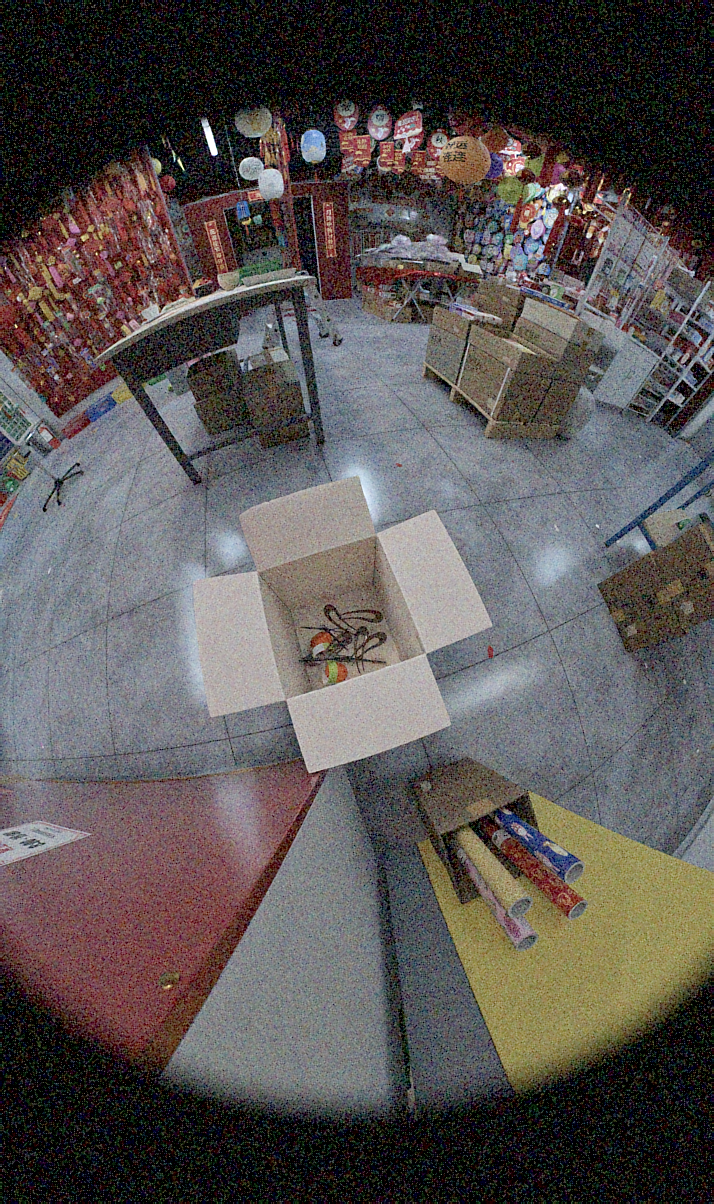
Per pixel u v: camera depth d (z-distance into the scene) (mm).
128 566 933
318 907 170
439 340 1053
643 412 1607
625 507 1027
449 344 1007
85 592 901
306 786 357
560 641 789
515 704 729
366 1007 89
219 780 497
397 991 339
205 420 1110
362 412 1220
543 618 819
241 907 93
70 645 811
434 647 488
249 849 173
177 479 1101
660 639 583
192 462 1140
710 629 756
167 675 776
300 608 839
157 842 177
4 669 751
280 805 288
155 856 146
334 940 150
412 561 538
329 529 560
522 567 886
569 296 866
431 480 1027
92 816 227
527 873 259
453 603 498
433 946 210
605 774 611
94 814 238
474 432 1165
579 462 1133
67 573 950
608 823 537
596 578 871
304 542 558
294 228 993
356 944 179
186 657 797
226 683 436
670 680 697
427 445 1112
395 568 546
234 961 56
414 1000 111
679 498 1133
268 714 739
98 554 973
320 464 1070
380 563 640
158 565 925
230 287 464
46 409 1257
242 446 1152
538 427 1095
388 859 532
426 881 399
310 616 829
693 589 422
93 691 745
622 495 1062
